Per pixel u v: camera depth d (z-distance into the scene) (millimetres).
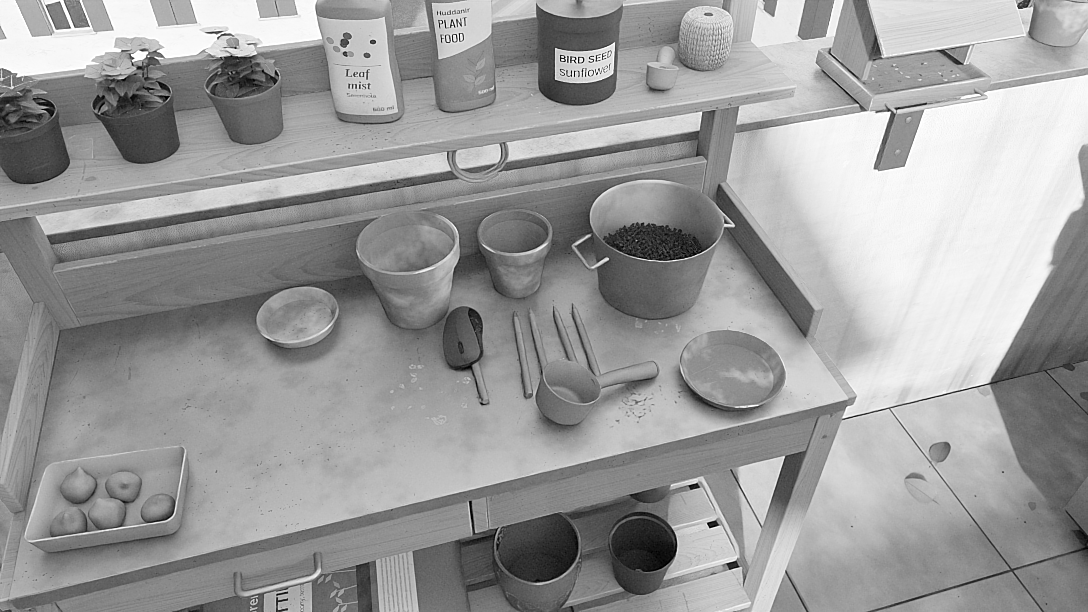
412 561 1568
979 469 2126
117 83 976
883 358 2108
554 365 1149
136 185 1009
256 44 1031
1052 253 2008
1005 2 1422
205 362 1232
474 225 1372
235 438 1130
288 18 22962
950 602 1867
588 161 1443
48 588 973
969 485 2091
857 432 2213
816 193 1650
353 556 1114
